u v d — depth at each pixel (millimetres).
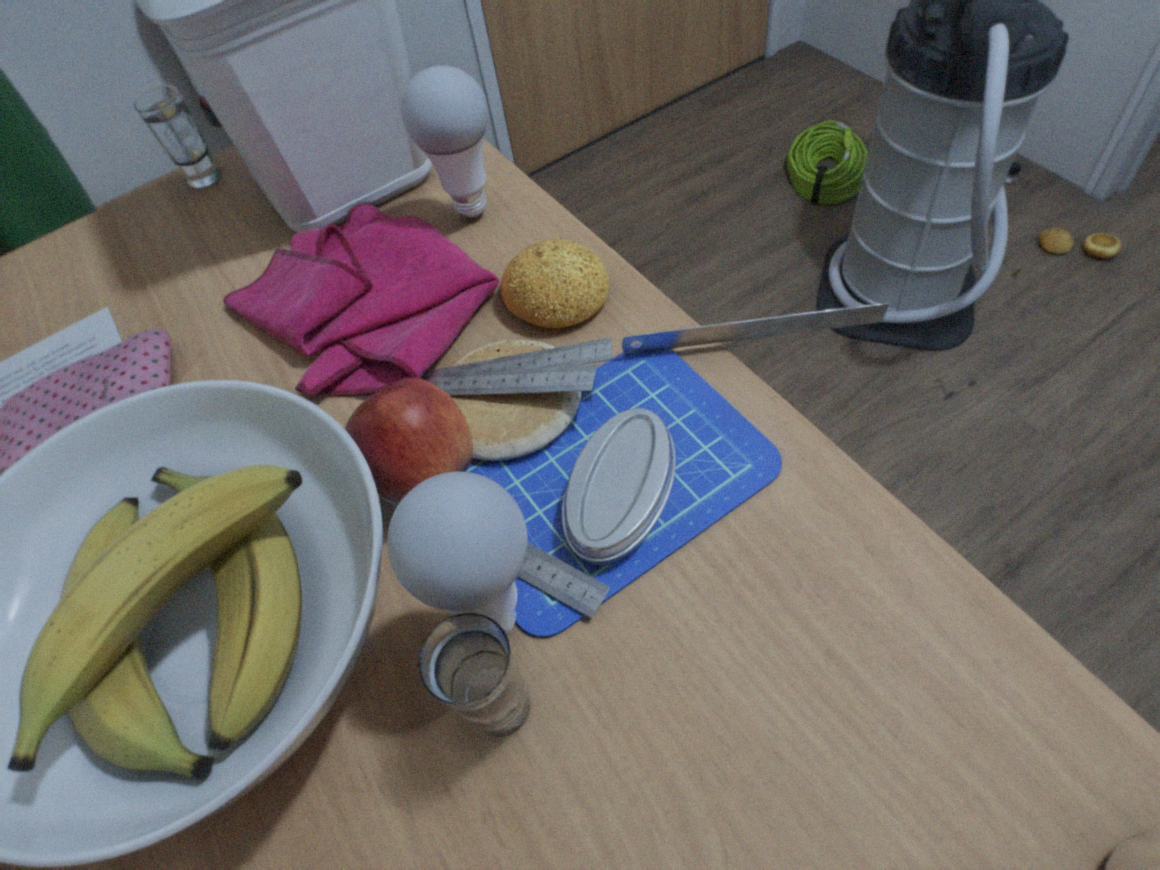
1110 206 1777
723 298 1734
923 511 1378
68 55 1279
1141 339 1545
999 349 1569
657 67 2078
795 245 1809
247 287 562
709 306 1724
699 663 373
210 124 1498
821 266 1760
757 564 399
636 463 418
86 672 324
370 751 365
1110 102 1657
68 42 1267
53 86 1296
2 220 682
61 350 553
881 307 467
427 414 398
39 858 275
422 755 361
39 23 1225
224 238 609
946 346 1576
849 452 1466
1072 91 1716
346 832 345
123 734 326
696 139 2089
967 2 1109
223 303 563
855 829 324
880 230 1461
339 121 535
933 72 1170
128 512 402
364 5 488
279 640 350
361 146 560
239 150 586
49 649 318
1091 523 1328
